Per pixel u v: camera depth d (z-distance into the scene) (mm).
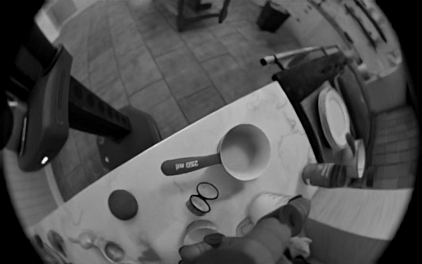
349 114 344
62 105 145
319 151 299
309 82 334
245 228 233
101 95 1041
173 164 177
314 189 281
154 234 199
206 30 1385
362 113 317
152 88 1154
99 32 1117
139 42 1202
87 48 1053
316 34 1255
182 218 216
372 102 482
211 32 1393
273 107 288
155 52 1216
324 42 1221
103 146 766
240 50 1413
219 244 59
